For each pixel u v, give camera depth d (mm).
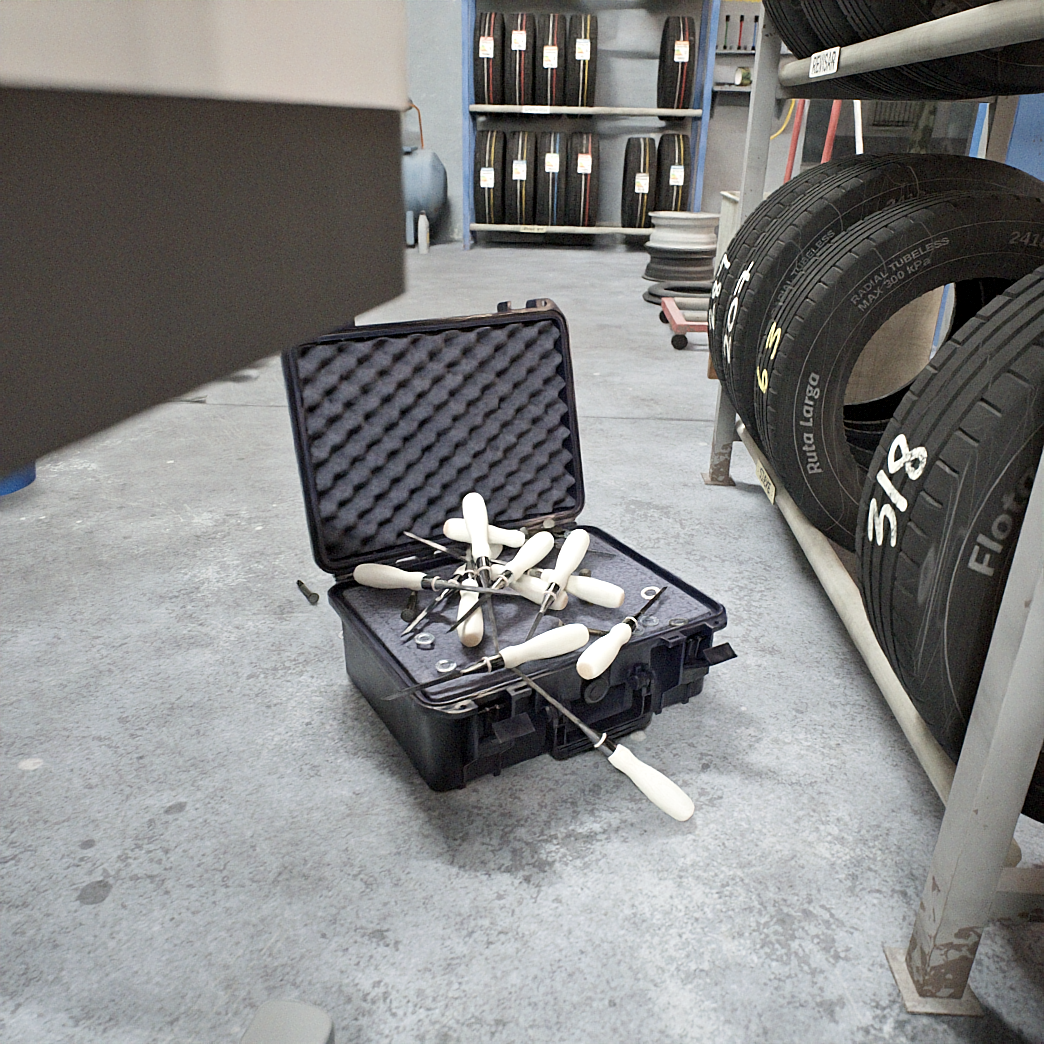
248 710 1214
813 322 1269
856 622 1163
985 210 1199
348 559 1275
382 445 1292
